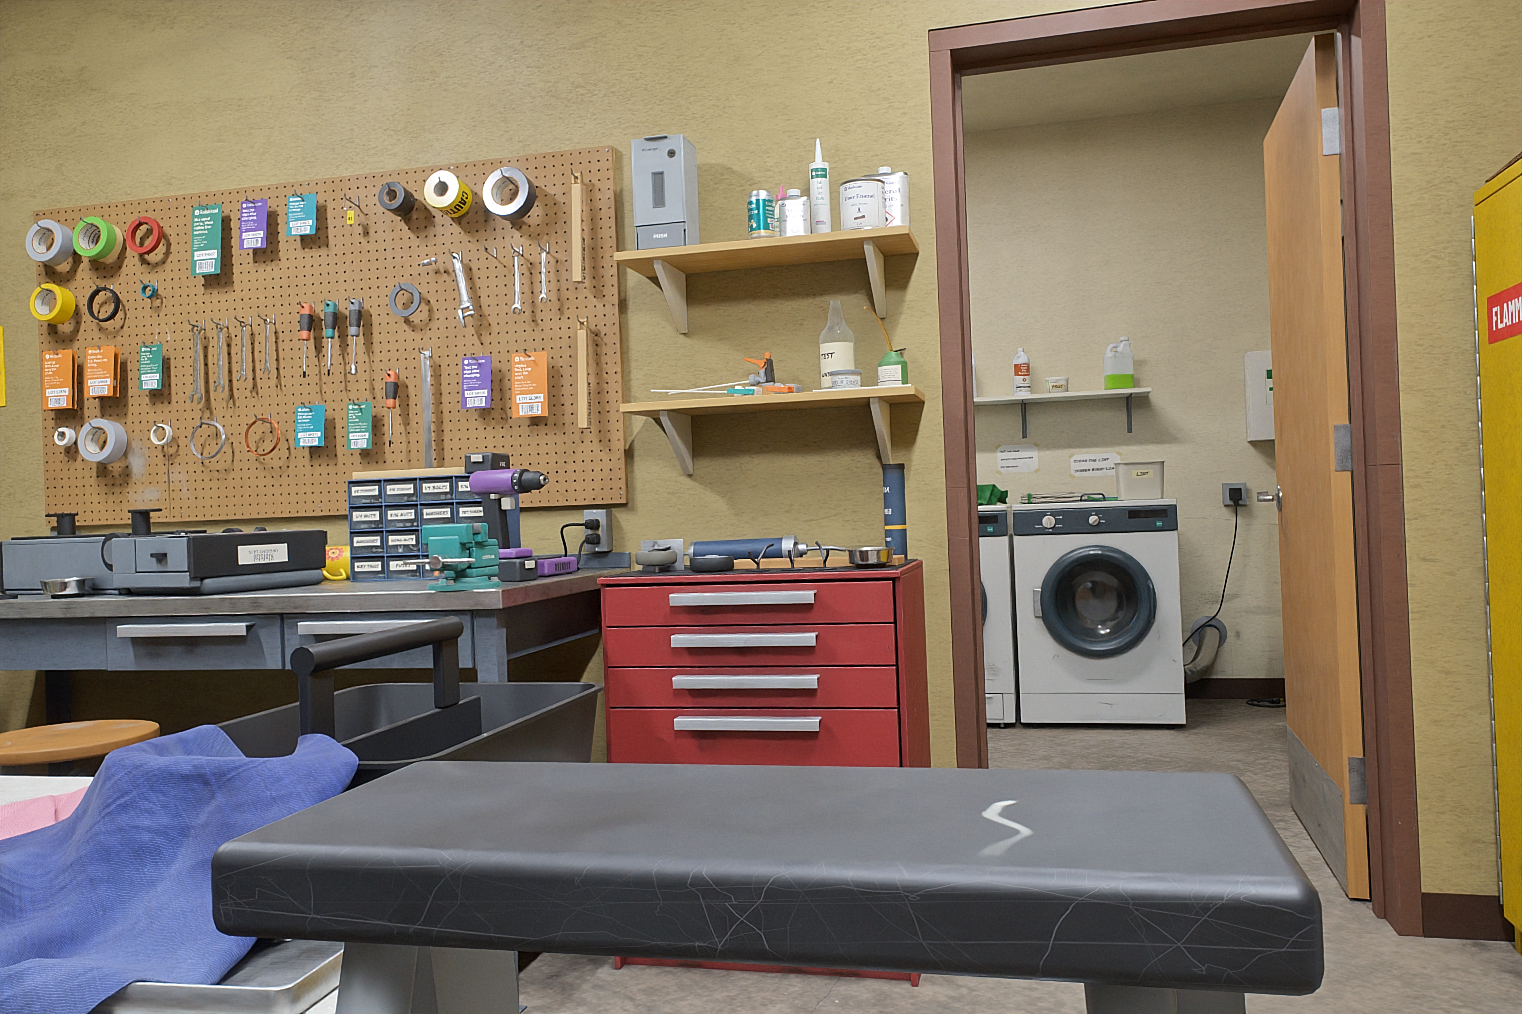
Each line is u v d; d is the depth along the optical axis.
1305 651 3.378
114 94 3.495
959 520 2.914
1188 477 5.815
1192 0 2.779
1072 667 5.147
